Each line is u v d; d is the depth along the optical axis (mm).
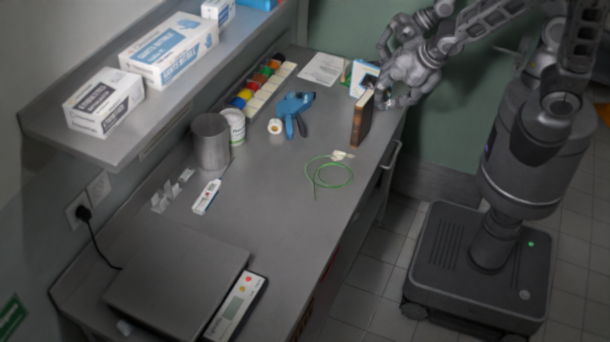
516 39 2107
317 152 1830
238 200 1657
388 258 2639
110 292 1307
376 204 2568
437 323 2328
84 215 1310
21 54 986
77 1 1088
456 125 2512
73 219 1318
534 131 1572
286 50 2287
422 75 1476
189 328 1252
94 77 1077
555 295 2497
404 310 2355
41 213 1200
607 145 3372
